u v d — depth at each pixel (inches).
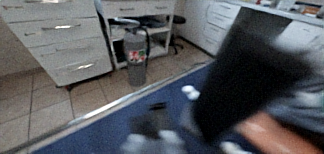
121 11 41.28
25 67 48.56
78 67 42.07
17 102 41.08
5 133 33.73
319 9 43.62
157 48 72.37
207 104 8.25
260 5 50.86
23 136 33.67
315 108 8.21
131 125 10.07
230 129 6.92
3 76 45.85
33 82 48.26
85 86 49.72
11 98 41.94
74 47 36.11
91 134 9.94
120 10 40.88
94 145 9.37
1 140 32.39
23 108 39.74
